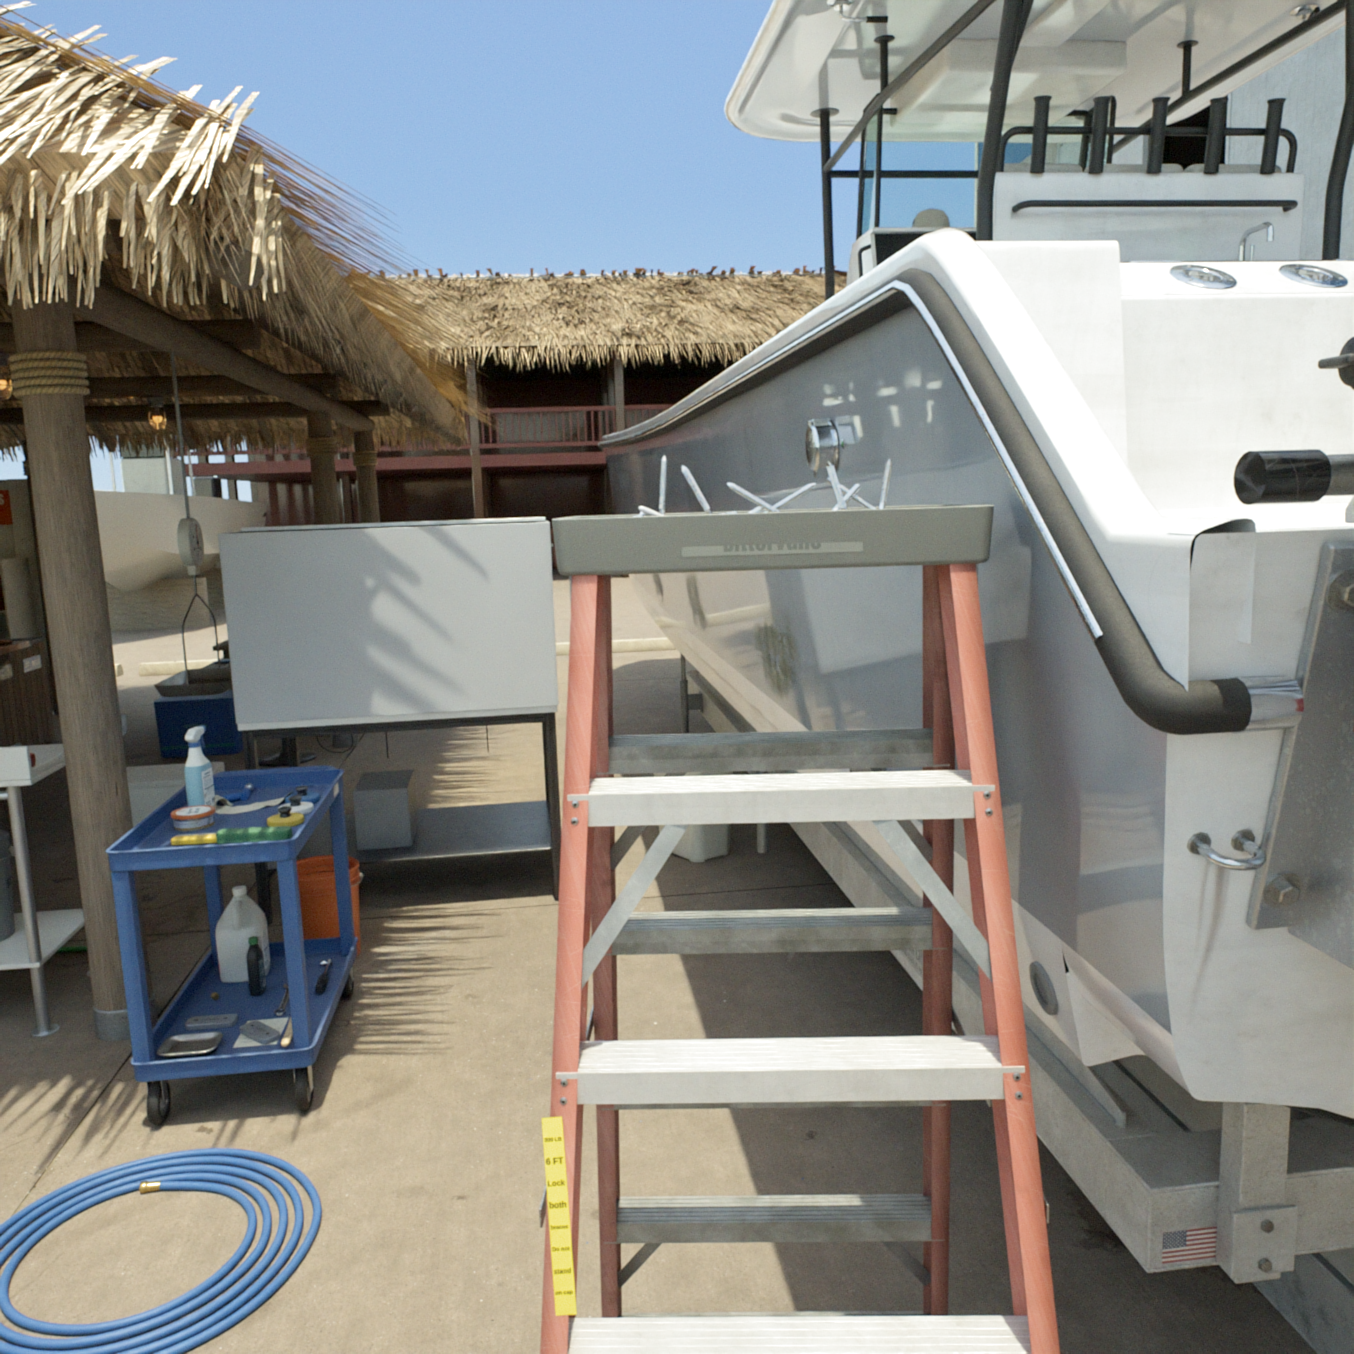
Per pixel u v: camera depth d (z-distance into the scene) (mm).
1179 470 1773
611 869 1637
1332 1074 1186
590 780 1306
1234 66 4613
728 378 3078
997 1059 1210
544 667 4814
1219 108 4013
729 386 2890
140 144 2620
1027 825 1429
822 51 4930
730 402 3090
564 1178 1199
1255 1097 1184
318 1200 2861
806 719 2664
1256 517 1340
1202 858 1064
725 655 3786
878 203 5376
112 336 5552
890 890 3324
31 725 8451
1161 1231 1893
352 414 9135
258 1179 2964
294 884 3182
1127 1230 1964
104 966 3771
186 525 4832
